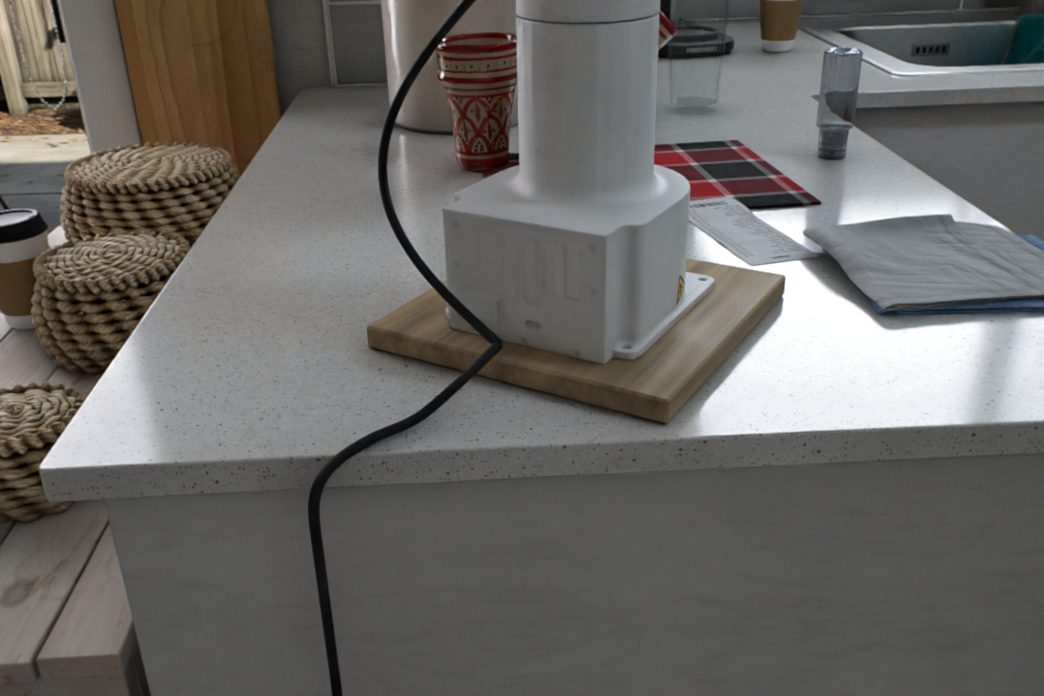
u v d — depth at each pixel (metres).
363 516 0.545
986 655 0.614
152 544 0.545
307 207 0.874
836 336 0.619
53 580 0.638
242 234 0.814
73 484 0.506
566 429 0.525
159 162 1.104
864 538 0.570
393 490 0.539
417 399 0.558
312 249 0.779
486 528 0.553
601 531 0.558
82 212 1.060
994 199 1.331
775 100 1.210
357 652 0.586
